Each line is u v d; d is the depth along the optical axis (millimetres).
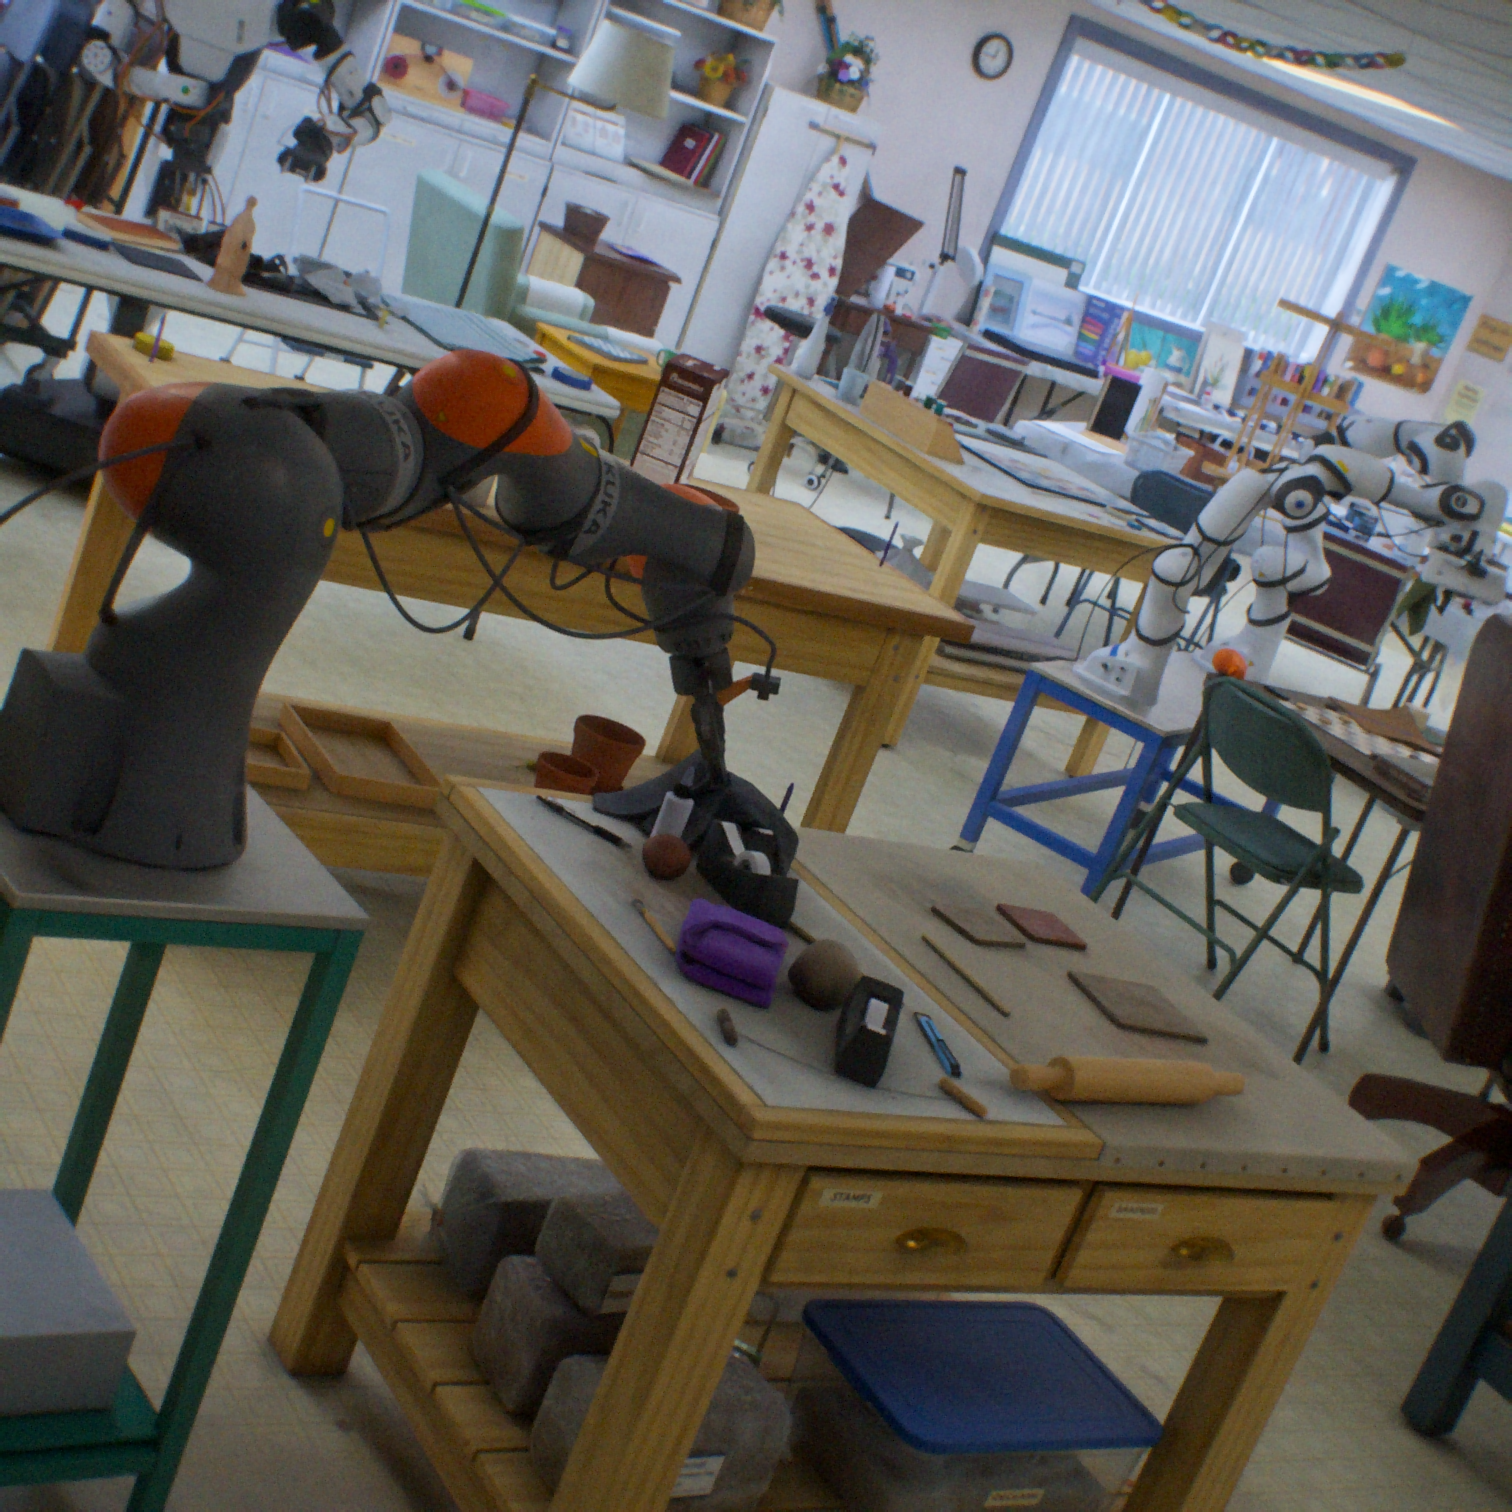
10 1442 2540
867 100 11209
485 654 6578
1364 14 6533
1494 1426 4385
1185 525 9007
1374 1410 4271
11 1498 2802
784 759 6673
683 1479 2801
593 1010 2792
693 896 2965
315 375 9132
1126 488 9194
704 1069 2527
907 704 7115
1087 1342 4120
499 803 3024
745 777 6391
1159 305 12593
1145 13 10603
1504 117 8396
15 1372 2556
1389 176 12992
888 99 11260
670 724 5384
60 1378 2592
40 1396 2588
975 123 11541
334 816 4400
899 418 7266
